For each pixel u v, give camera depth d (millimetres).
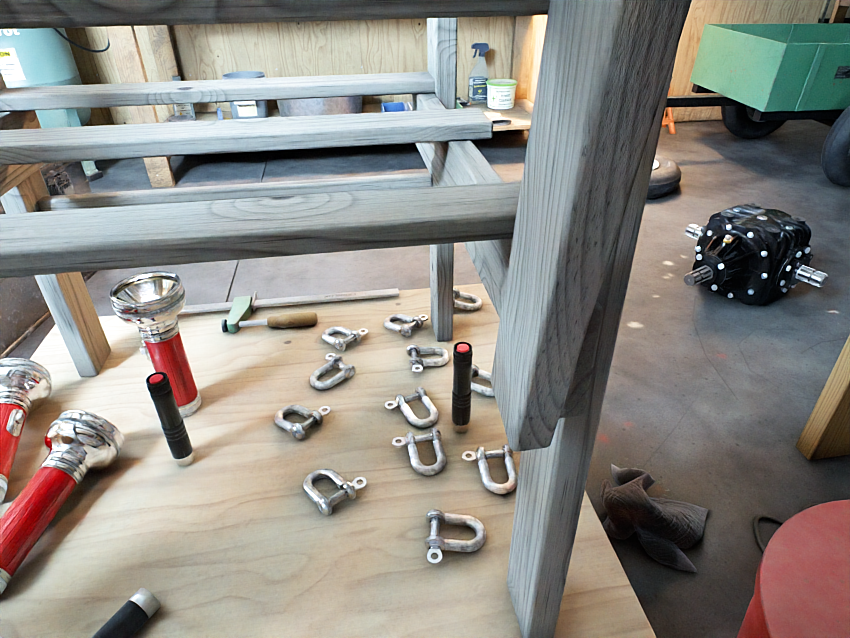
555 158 189
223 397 775
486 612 518
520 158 2641
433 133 498
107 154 465
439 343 877
